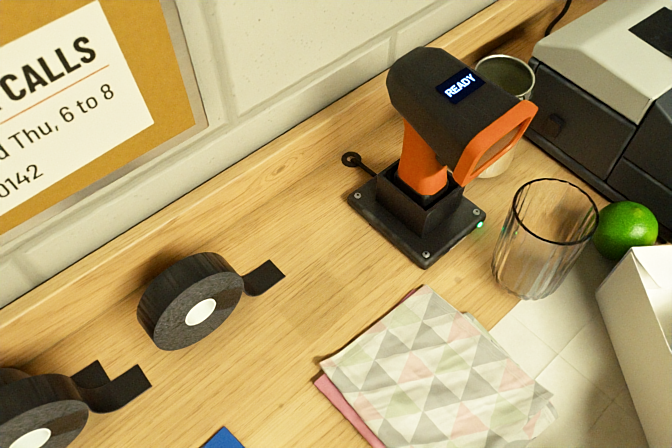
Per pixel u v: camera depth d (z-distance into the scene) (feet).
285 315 1.603
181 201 1.593
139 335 1.567
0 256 1.314
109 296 1.581
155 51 1.179
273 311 1.610
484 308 1.616
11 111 1.043
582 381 1.490
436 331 1.543
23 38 0.974
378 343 1.536
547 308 1.614
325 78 1.743
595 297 1.631
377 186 1.726
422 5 1.856
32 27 0.975
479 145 1.233
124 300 1.630
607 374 1.501
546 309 1.612
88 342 1.555
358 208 1.780
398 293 1.644
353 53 1.761
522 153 1.963
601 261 1.705
